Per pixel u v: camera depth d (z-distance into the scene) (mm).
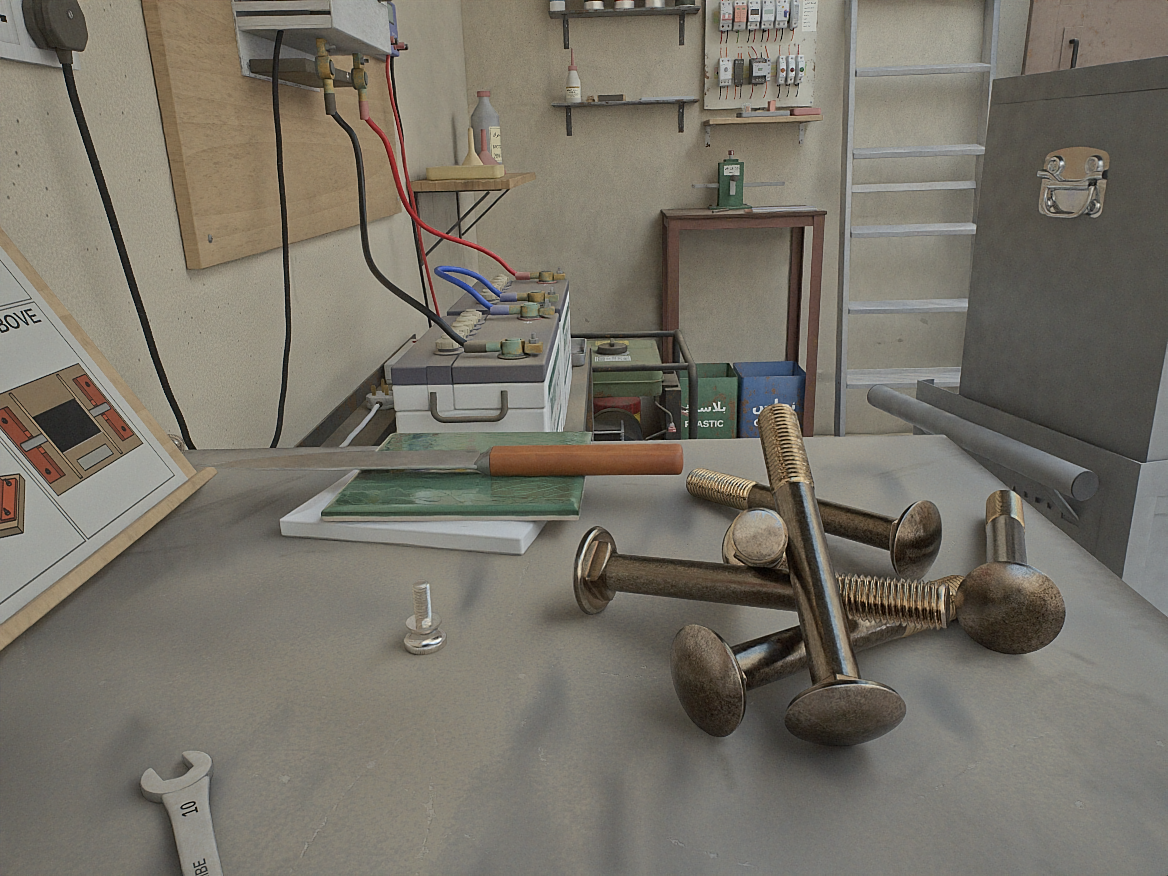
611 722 343
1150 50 2697
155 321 904
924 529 436
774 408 417
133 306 864
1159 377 782
